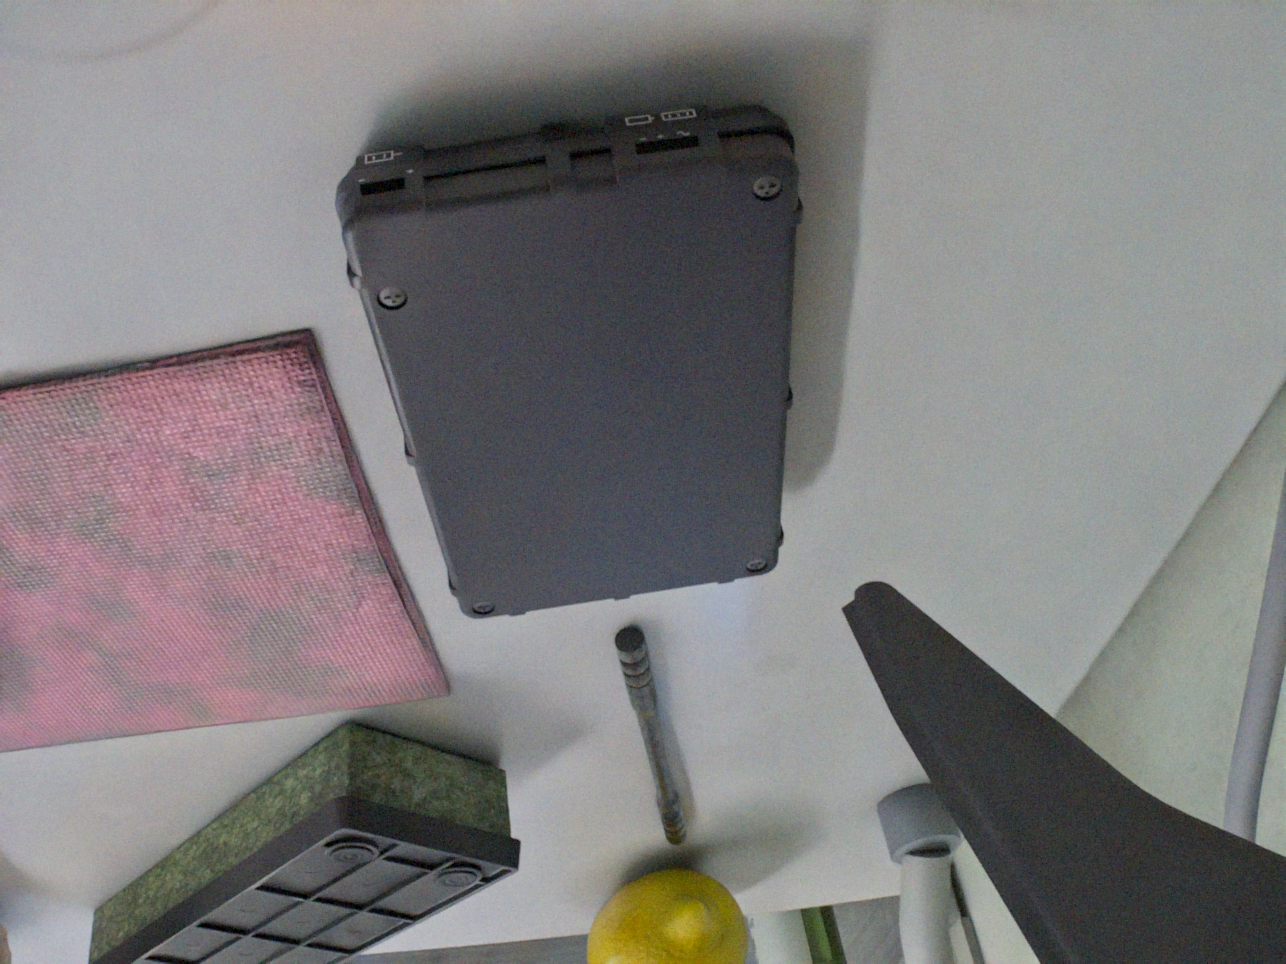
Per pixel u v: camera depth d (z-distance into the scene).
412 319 0.193
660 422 0.222
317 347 0.221
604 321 0.199
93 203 0.188
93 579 0.260
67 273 0.198
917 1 0.182
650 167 0.177
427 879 0.342
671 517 0.245
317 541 0.260
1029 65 0.194
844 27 0.184
